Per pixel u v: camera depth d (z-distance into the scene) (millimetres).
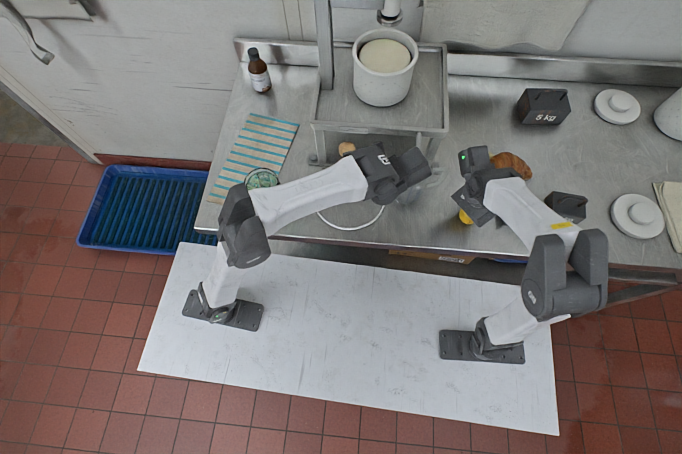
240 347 848
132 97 1449
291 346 848
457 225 942
